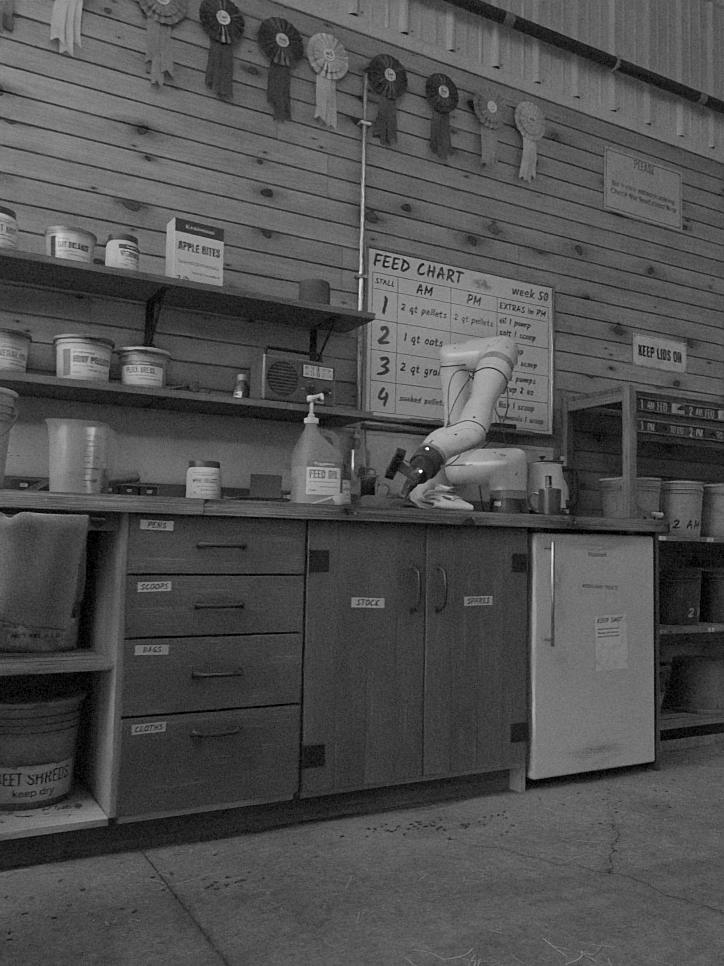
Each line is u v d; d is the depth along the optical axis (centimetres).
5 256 234.3
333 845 218.3
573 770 277.3
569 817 245.2
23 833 196.6
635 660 294.0
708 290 414.8
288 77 304.9
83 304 266.6
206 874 197.5
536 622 273.3
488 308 344.8
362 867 203.8
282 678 228.6
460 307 337.8
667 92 408.1
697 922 177.2
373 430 315.5
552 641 270.6
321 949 162.0
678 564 393.0
